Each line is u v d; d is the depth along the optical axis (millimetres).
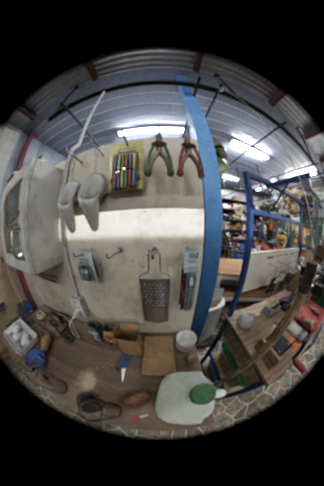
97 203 270
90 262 299
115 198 325
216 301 847
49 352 149
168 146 289
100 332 342
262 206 2426
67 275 379
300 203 310
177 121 1015
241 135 962
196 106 312
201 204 328
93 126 874
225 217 3749
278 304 321
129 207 331
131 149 262
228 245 2946
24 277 733
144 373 204
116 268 368
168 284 323
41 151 701
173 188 320
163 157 242
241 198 3604
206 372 478
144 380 179
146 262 363
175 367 231
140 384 159
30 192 166
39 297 992
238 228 3842
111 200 326
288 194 302
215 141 600
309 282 63
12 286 502
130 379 176
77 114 495
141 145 259
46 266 263
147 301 334
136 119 949
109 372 188
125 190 320
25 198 152
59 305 423
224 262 1404
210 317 765
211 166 413
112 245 353
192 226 341
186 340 375
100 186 259
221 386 188
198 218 337
